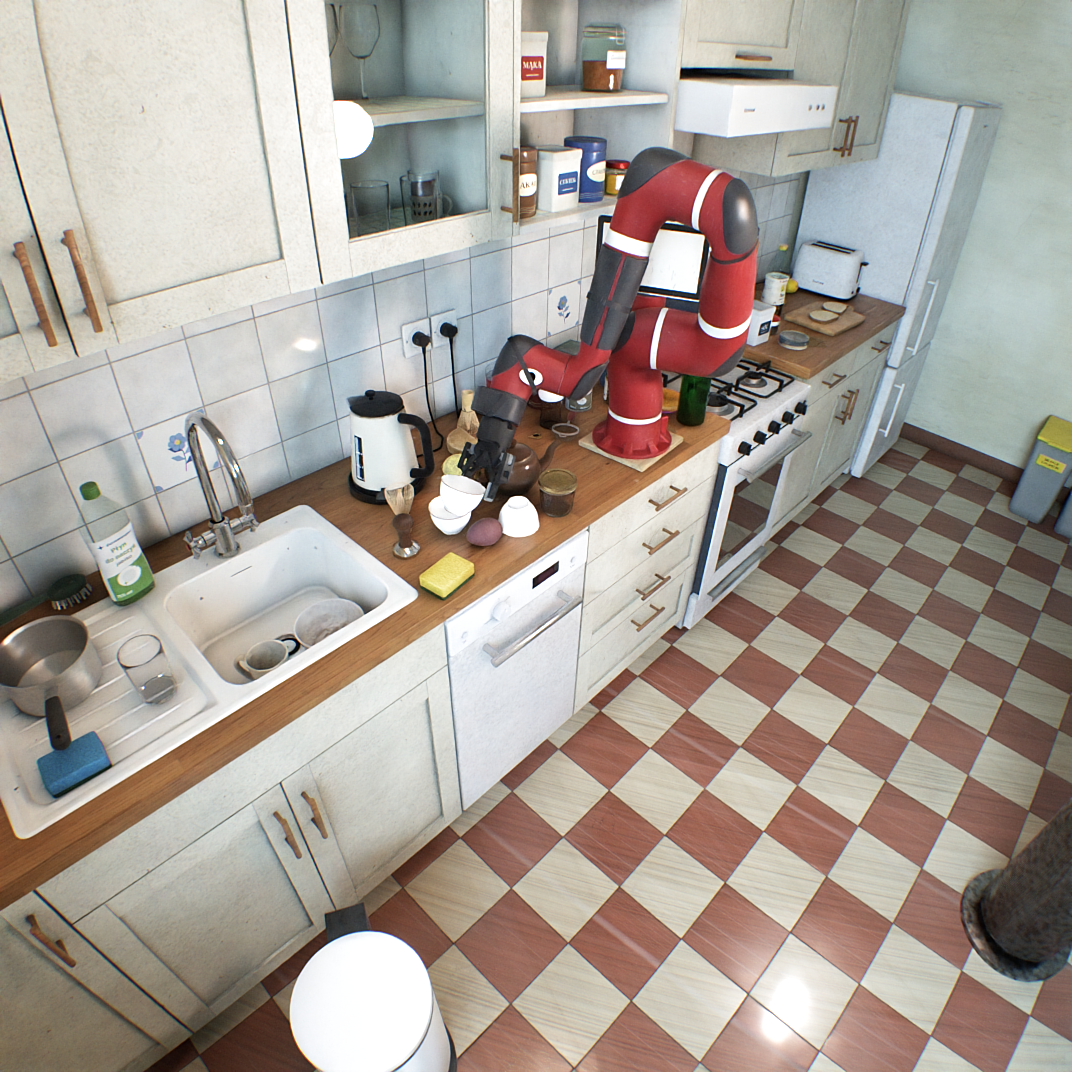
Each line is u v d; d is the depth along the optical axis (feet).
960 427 11.304
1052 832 4.638
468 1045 4.732
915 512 10.261
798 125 5.704
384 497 4.979
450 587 4.314
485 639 4.916
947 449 11.590
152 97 2.687
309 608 4.674
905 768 6.690
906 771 6.661
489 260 5.852
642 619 7.083
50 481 3.991
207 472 4.252
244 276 3.350
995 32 8.382
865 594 8.774
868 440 10.351
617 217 3.948
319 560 5.017
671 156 3.695
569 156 4.745
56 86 2.400
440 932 5.405
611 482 5.441
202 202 3.056
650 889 5.732
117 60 2.517
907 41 9.244
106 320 2.953
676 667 7.737
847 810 6.327
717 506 6.940
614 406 5.579
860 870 5.843
